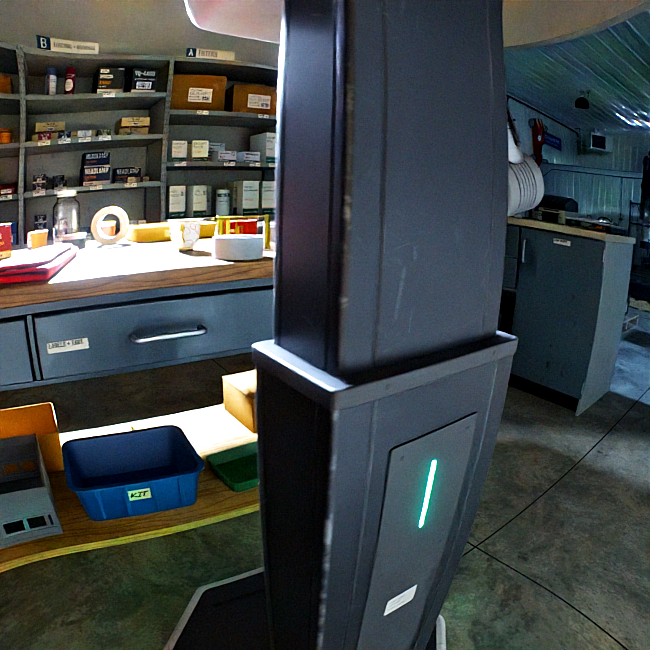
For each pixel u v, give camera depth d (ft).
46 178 7.901
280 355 1.211
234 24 1.438
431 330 1.225
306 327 1.155
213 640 2.228
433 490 1.344
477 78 1.123
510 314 8.753
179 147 8.644
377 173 0.995
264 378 1.273
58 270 2.742
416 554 1.418
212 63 8.343
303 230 1.110
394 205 1.046
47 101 6.761
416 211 1.091
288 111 1.093
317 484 1.121
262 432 1.334
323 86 0.964
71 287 2.409
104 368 2.670
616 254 6.656
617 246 6.630
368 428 1.098
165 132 8.232
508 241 7.955
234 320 3.116
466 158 1.158
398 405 1.141
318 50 0.955
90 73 7.776
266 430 1.310
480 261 1.288
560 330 7.240
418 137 1.041
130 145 8.828
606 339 7.137
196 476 3.721
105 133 7.696
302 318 1.164
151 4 8.336
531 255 7.571
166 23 8.691
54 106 7.232
